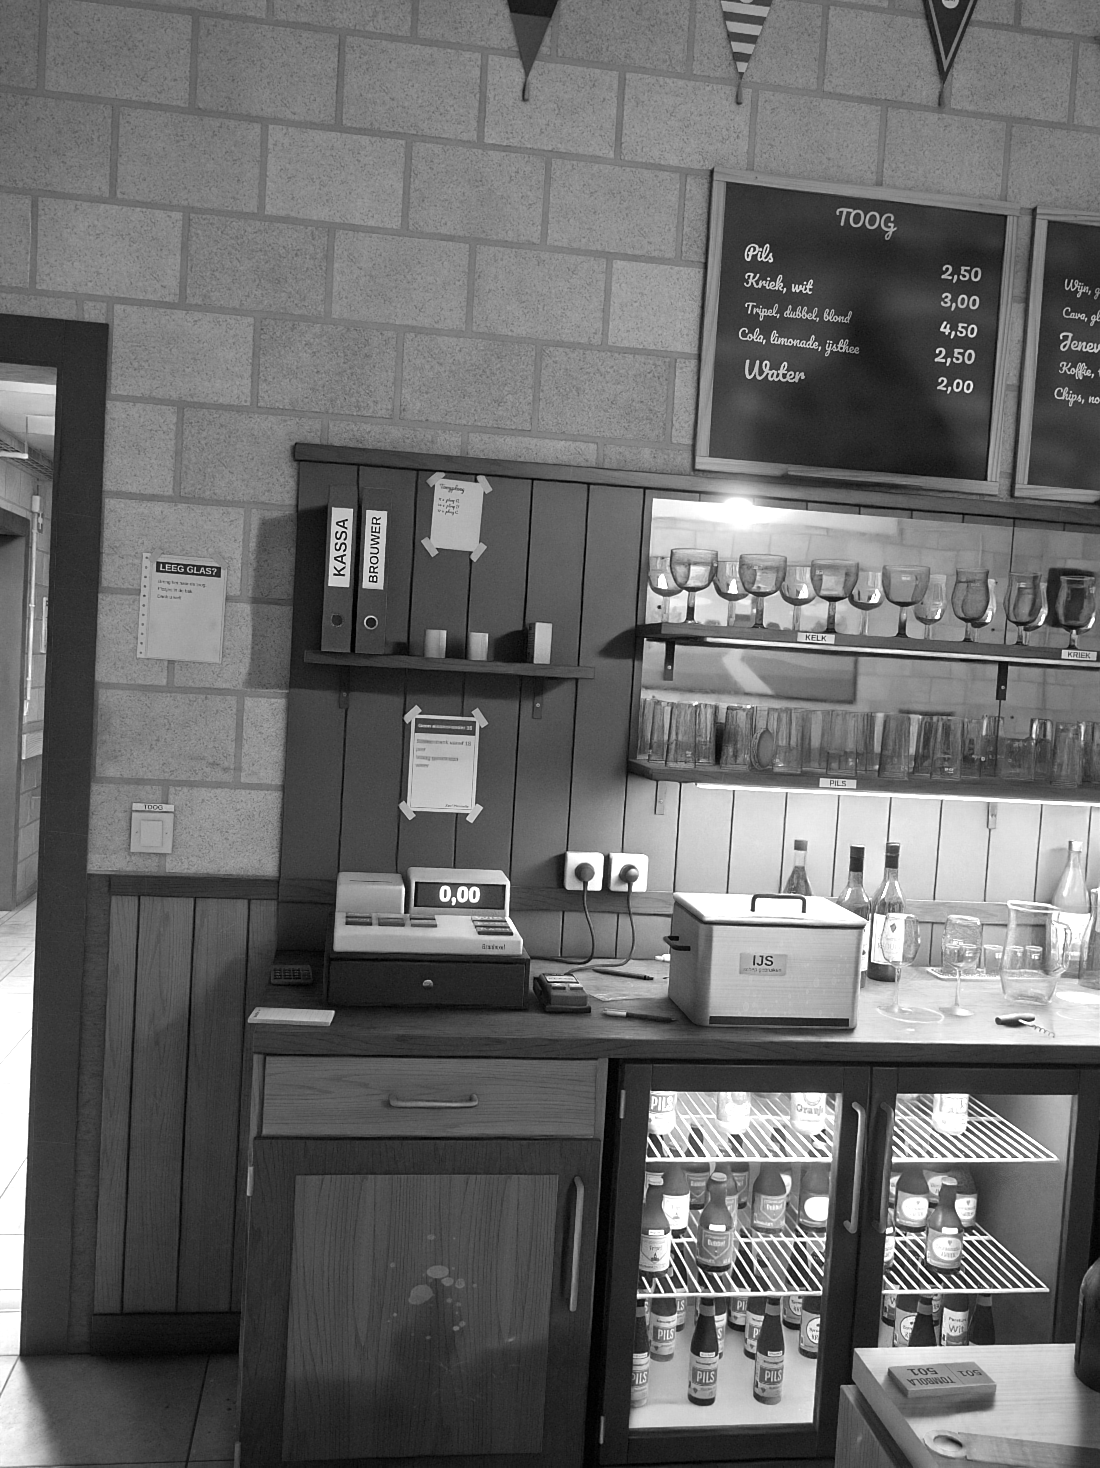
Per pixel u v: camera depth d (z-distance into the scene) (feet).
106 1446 8.282
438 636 8.843
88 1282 9.330
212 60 8.928
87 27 8.801
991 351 9.860
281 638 9.242
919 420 9.809
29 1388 8.870
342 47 9.059
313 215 9.097
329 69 9.047
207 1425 8.570
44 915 9.095
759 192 9.519
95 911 9.177
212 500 9.118
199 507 9.104
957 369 9.829
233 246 9.026
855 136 9.637
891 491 9.846
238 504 9.146
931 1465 3.626
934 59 9.689
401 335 9.241
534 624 8.950
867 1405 4.044
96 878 9.164
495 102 9.231
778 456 9.664
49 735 9.025
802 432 9.680
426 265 9.231
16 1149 12.989
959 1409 3.871
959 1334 9.109
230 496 9.126
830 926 8.032
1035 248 9.832
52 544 8.956
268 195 9.043
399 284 9.212
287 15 8.985
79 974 9.155
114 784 9.134
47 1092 9.173
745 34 9.446
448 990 7.934
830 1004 8.042
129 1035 9.228
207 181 8.974
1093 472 10.044
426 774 9.389
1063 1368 4.144
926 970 9.830
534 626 8.945
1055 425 9.973
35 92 8.781
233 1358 9.398
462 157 9.220
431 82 9.155
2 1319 9.745
